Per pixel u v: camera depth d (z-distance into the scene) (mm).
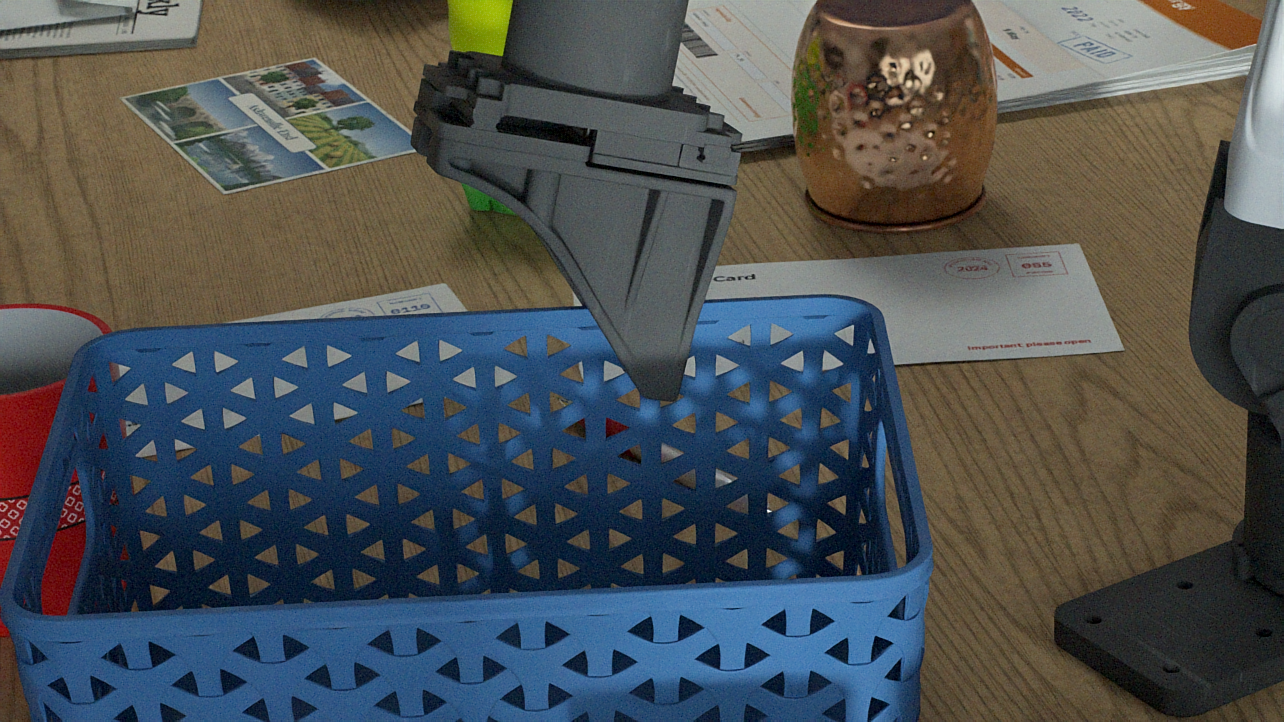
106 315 1411
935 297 1387
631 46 1069
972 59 1431
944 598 1160
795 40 1658
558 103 1059
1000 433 1274
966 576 1174
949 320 1366
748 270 1421
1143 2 1686
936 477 1243
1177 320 1360
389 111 1616
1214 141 1534
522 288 1417
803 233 1458
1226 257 1071
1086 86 1590
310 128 1598
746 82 1608
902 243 1443
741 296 1397
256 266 1451
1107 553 1185
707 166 1082
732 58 1639
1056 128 1558
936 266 1416
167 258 1463
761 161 1537
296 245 1470
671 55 1084
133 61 1697
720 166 1083
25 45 1709
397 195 1518
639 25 1069
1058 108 1581
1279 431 1085
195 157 1569
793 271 1418
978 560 1184
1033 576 1172
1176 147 1530
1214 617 1120
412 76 1659
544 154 1069
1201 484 1229
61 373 1199
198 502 1251
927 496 1230
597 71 1068
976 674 1113
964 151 1440
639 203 1097
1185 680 1084
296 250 1465
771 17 1691
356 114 1612
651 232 1090
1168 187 1487
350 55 1691
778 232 1460
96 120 1622
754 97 1589
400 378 1339
